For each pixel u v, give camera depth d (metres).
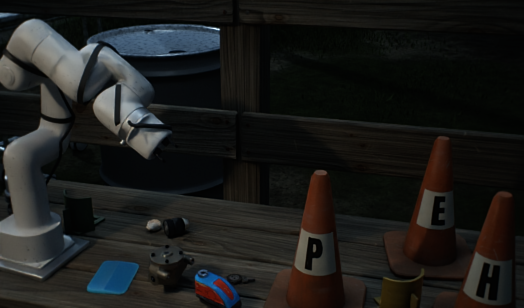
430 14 1.429
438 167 1.333
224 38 1.612
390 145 1.575
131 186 2.540
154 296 1.304
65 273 1.386
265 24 1.545
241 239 1.523
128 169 2.516
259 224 1.593
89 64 1.179
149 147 1.160
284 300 1.270
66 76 1.175
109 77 1.214
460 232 1.552
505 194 1.076
